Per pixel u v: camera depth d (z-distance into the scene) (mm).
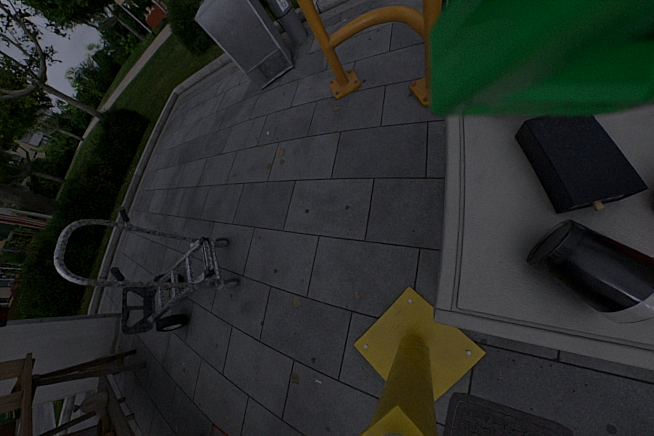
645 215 187
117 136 3551
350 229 1167
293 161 1533
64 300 3024
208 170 2157
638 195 194
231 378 1274
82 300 3230
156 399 1614
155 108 4119
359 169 1245
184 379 1496
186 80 3518
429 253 938
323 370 1012
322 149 1430
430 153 1059
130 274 2574
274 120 1815
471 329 249
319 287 1159
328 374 994
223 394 1269
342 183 1275
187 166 2488
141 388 1776
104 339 2136
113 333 2221
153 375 1724
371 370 908
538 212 244
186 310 1703
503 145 286
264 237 1462
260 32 1580
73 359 1876
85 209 3212
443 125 1062
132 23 17972
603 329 183
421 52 1261
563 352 607
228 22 1458
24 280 2690
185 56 4295
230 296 1475
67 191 3003
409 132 1151
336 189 1284
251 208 1615
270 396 1106
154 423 1546
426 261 935
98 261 3305
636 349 166
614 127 219
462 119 331
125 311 1403
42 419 3484
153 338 1874
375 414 366
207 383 1365
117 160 3579
